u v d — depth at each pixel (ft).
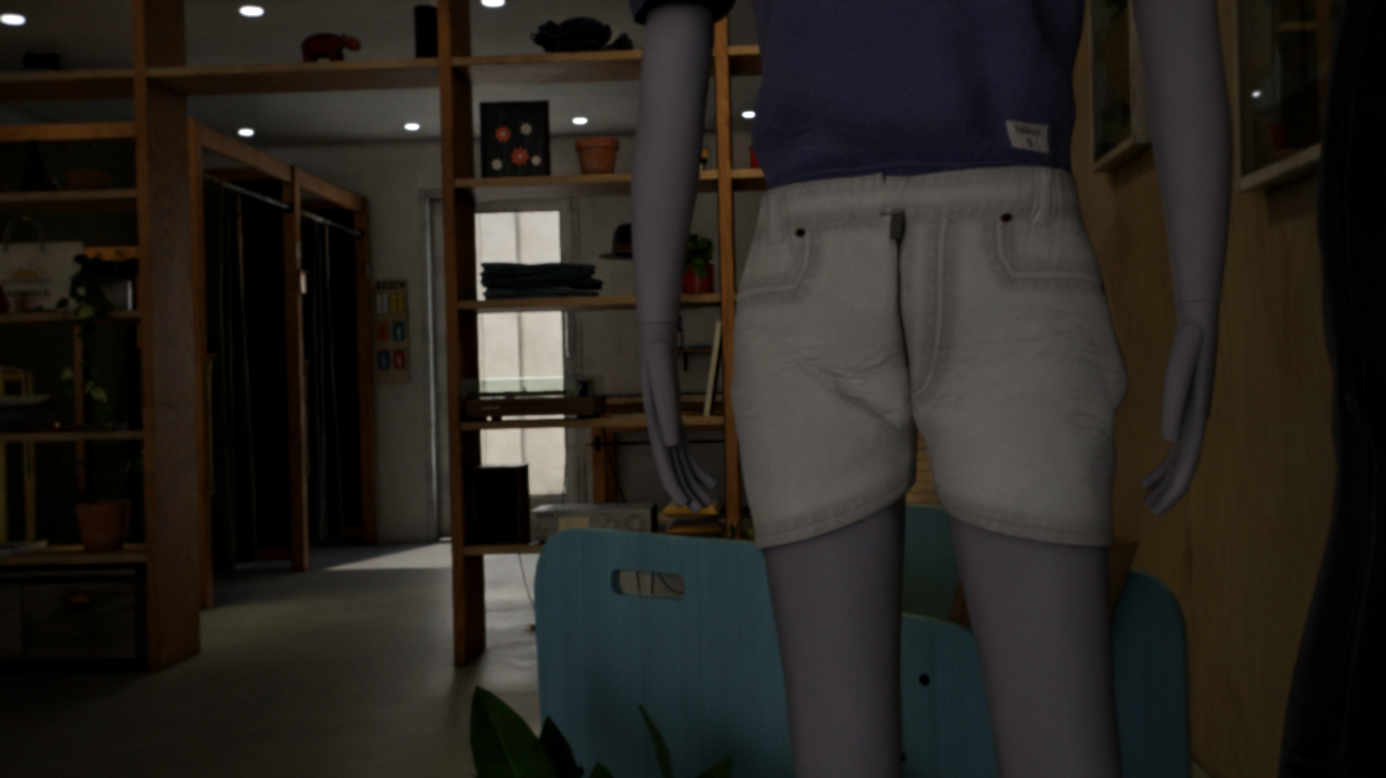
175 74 15.073
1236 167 7.768
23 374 17.541
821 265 3.708
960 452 3.640
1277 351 7.627
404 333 27.513
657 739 5.391
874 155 3.668
